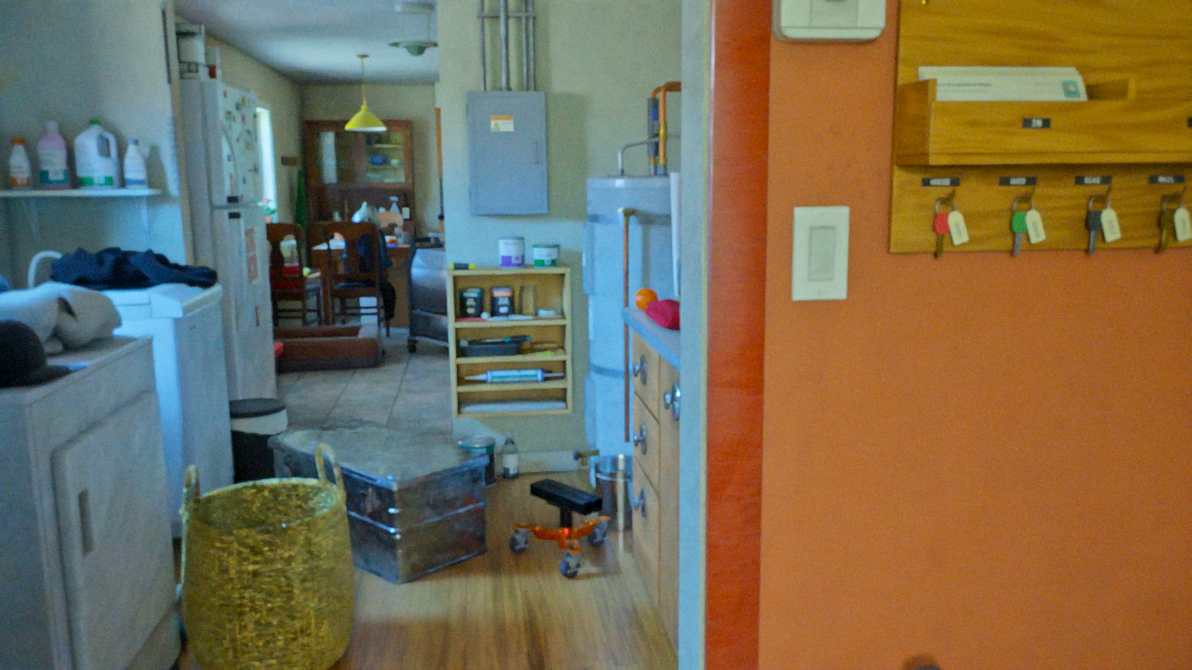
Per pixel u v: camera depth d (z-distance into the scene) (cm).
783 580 122.8
